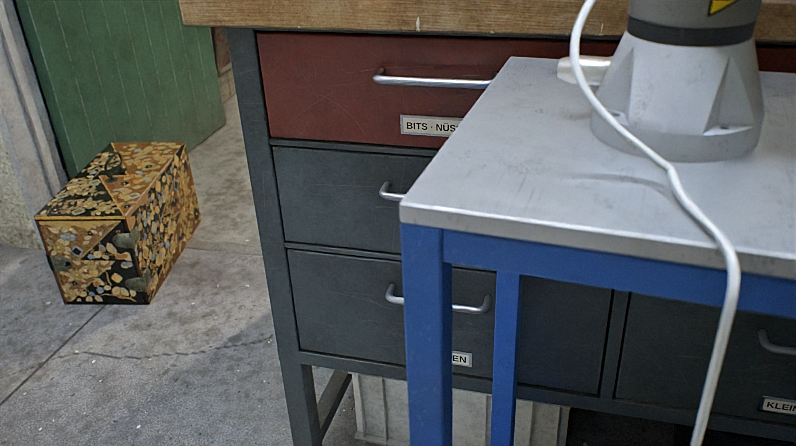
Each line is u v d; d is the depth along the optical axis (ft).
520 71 2.339
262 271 6.362
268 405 4.861
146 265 5.919
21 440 4.675
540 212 1.487
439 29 2.505
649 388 3.198
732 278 1.272
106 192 5.909
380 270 3.282
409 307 1.692
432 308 1.668
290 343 3.684
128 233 5.597
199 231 7.063
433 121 2.825
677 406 3.239
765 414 3.097
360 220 3.171
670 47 1.613
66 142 6.754
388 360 3.553
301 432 4.018
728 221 1.420
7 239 6.942
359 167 3.034
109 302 5.990
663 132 1.649
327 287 3.422
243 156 8.675
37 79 6.897
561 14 2.366
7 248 6.932
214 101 9.287
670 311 2.969
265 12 2.654
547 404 3.886
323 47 2.802
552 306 3.119
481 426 4.169
